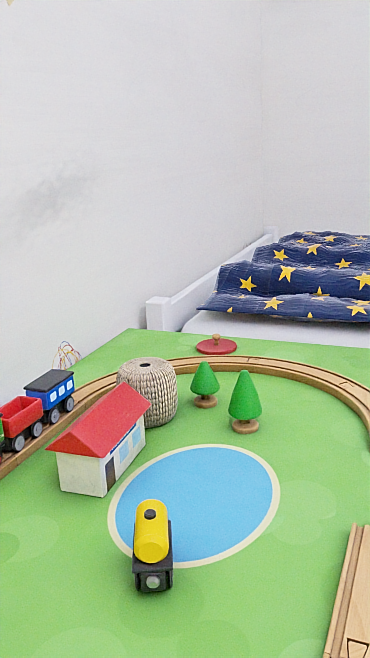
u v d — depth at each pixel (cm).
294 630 42.4
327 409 75.0
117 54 104.3
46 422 72.1
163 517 47.7
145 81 114.8
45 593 47.1
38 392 71.1
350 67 176.8
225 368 88.3
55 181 90.1
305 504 56.5
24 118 82.3
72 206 94.8
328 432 69.4
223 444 68.0
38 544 52.9
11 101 79.6
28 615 45.0
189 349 98.3
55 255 91.5
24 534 54.3
